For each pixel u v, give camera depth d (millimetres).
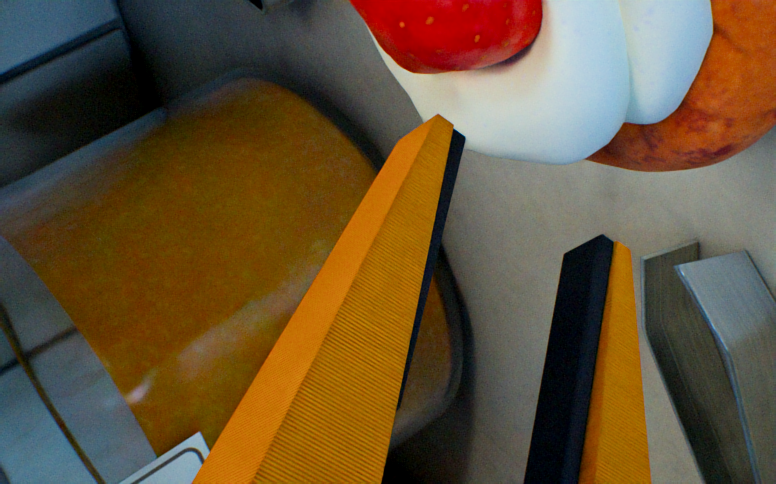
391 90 326
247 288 319
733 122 158
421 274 121
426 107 176
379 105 335
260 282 321
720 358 271
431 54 150
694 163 165
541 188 294
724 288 244
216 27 393
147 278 313
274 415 107
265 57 376
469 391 381
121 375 305
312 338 113
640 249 275
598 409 130
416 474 452
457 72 166
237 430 111
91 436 373
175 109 364
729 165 239
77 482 527
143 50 453
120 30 452
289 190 330
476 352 364
